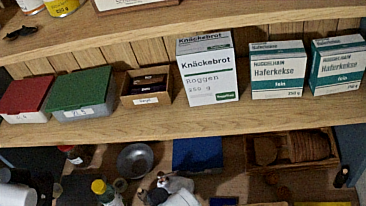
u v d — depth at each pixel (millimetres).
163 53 818
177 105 743
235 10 442
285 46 616
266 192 950
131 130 721
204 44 609
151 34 468
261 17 430
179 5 484
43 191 703
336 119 619
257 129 658
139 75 805
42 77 833
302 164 923
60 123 789
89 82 765
